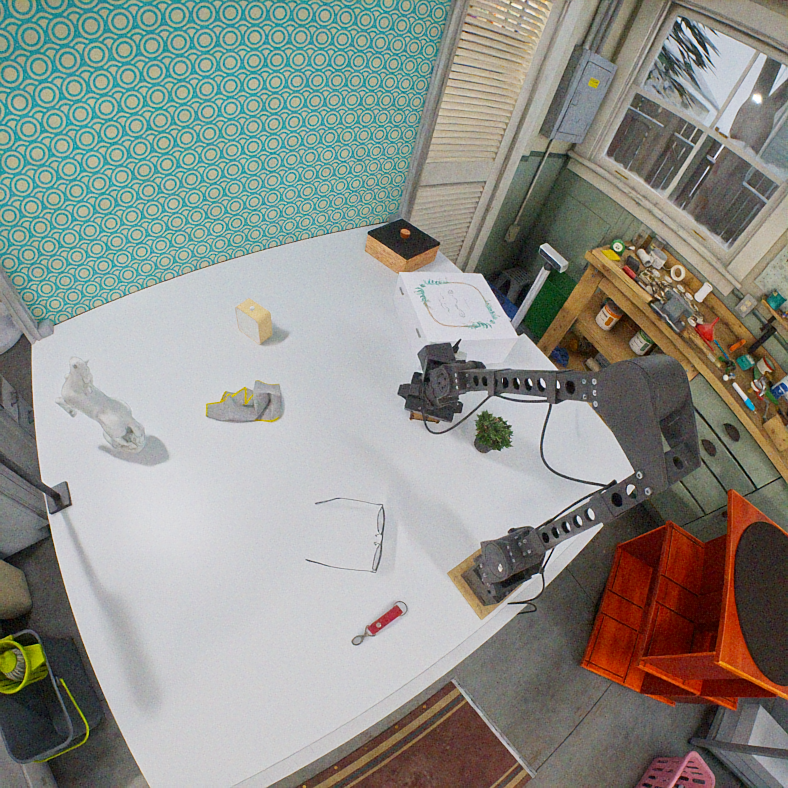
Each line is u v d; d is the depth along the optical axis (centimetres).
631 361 32.1
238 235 107.0
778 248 117.9
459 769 105.5
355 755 104.2
